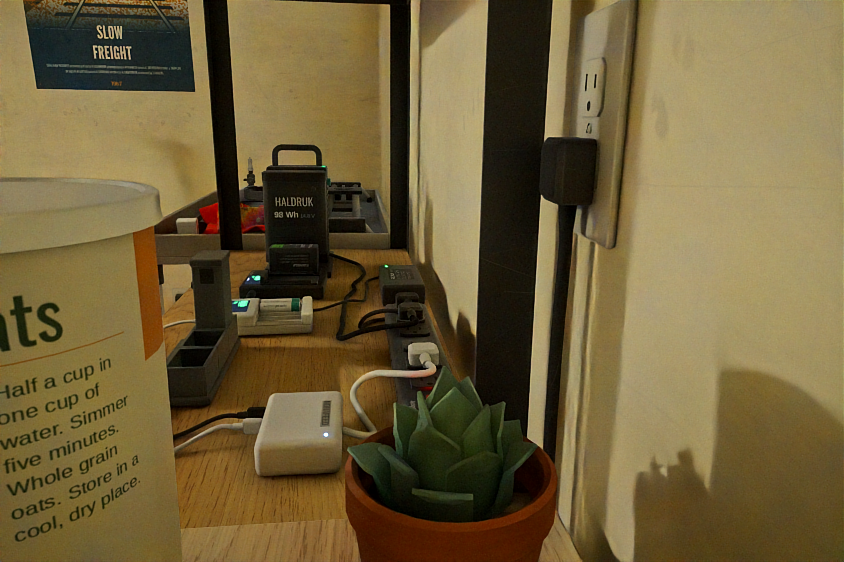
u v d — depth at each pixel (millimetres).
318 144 2775
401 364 595
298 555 308
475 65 662
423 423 246
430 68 1039
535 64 350
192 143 2718
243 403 584
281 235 1016
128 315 186
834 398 173
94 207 168
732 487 220
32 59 2576
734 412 218
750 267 208
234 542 317
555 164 322
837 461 173
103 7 2557
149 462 201
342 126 2768
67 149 2672
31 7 2531
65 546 177
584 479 362
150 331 198
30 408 164
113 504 187
